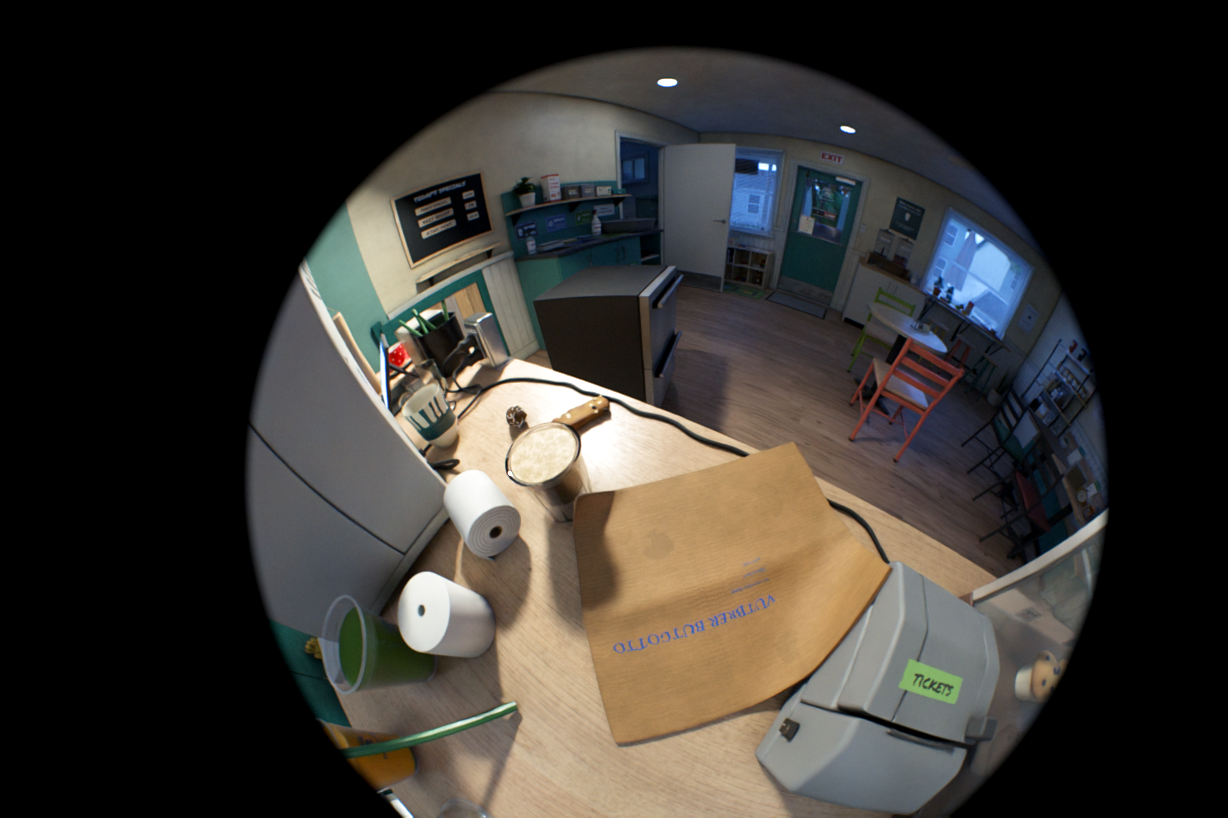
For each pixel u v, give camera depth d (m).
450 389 0.483
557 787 0.143
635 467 0.360
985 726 0.057
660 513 0.318
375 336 0.923
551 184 1.239
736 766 0.166
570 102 0.737
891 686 0.108
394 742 0.081
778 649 0.229
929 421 1.879
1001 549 1.130
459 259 1.113
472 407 0.440
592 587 0.265
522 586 0.265
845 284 2.877
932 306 2.288
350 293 0.615
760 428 1.688
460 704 0.177
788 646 0.227
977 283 1.573
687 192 2.241
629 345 1.155
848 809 0.114
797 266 3.139
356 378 0.129
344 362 0.111
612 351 1.193
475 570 0.270
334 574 0.137
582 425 0.399
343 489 0.143
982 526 1.254
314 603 0.107
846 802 0.080
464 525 0.232
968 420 1.990
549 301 0.998
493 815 0.102
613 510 0.318
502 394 0.458
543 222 1.514
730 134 1.796
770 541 0.298
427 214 0.744
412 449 0.218
